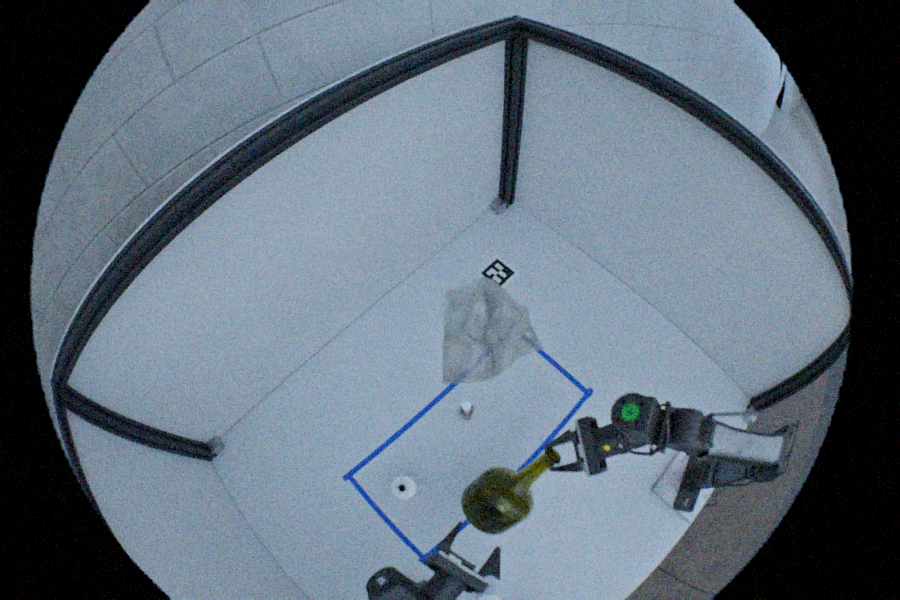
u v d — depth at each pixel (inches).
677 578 41.32
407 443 32.73
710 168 21.19
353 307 37.99
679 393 31.91
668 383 32.66
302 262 28.16
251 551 24.57
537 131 34.17
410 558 26.91
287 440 33.44
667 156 24.08
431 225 38.69
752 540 37.12
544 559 25.68
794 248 17.13
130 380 19.79
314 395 35.78
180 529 17.93
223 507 27.13
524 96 31.83
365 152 25.45
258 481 31.17
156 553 11.94
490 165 39.10
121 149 20.01
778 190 16.24
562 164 34.78
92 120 14.69
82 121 13.31
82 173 17.54
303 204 24.45
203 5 15.13
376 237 33.24
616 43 38.54
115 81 14.10
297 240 26.24
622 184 30.22
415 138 28.15
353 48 26.66
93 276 26.07
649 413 16.02
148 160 23.10
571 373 34.65
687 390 31.90
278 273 26.86
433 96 26.17
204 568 16.11
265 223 22.93
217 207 19.16
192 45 17.81
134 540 10.39
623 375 33.84
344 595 24.74
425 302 40.17
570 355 35.60
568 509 27.97
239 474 31.53
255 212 21.71
